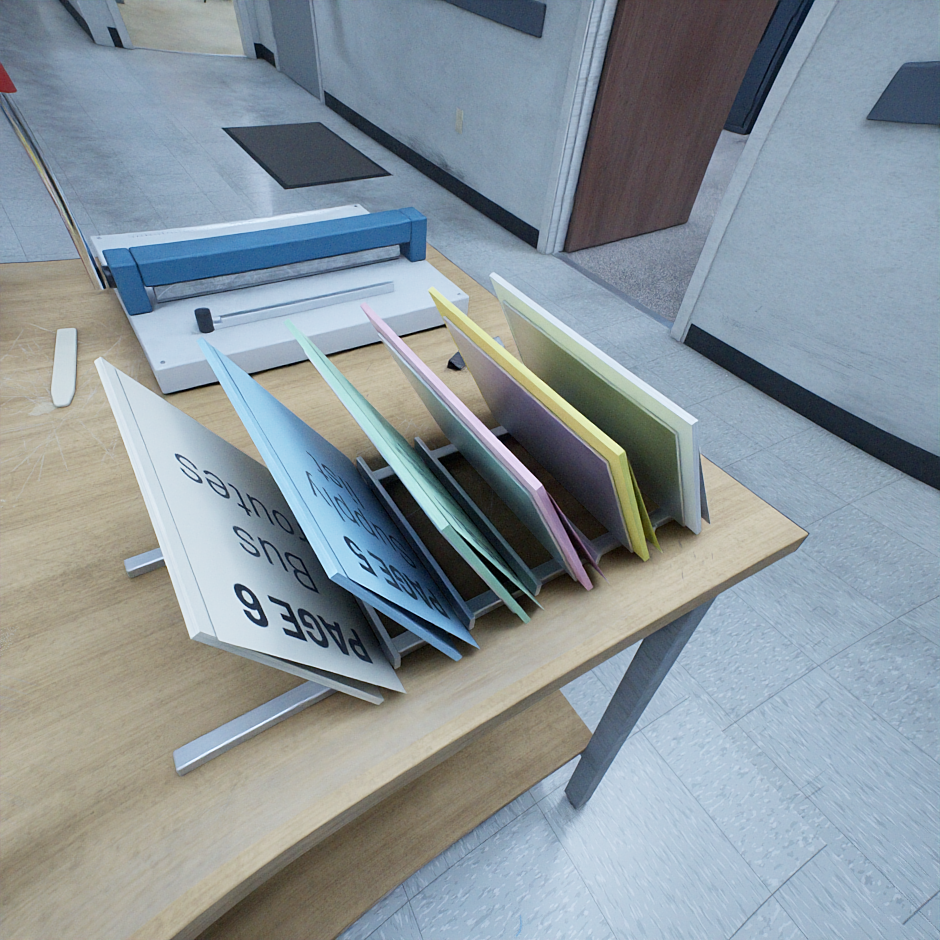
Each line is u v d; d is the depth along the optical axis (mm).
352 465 672
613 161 3068
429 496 402
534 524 536
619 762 1350
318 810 437
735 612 1656
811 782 1363
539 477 701
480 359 590
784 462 2123
